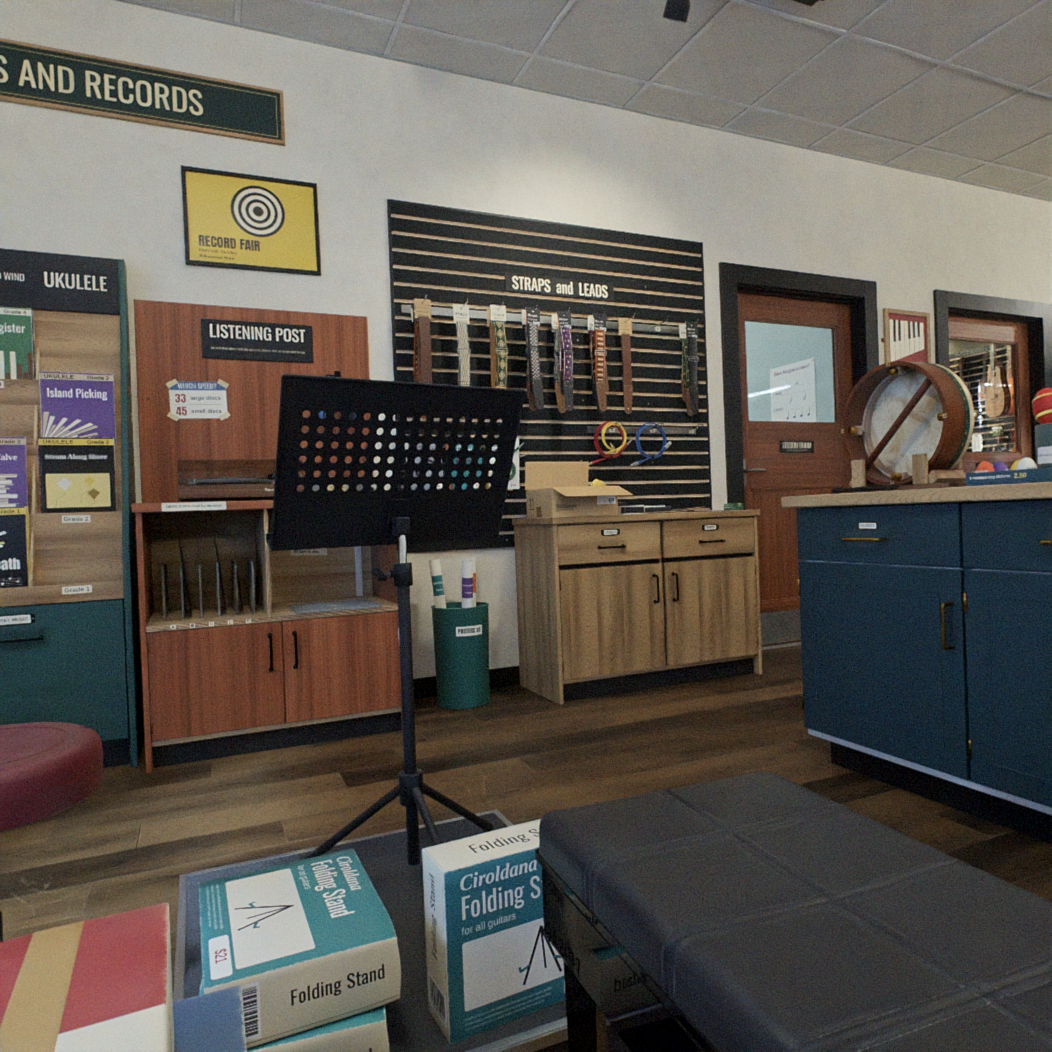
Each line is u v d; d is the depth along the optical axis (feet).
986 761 5.879
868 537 6.833
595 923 2.306
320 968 3.094
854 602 7.007
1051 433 6.081
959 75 12.033
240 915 3.446
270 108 10.306
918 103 12.829
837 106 12.824
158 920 2.423
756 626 11.828
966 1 10.251
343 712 8.992
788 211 14.097
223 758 8.559
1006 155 14.863
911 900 2.069
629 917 2.101
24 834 6.596
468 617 10.398
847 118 13.235
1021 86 12.396
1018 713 5.633
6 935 4.937
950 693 6.140
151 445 9.654
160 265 9.778
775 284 13.852
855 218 14.791
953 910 2.004
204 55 10.016
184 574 8.696
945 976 1.730
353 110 10.813
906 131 13.779
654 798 2.849
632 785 7.227
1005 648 5.706
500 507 5.262
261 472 10.193
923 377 7.163
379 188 10.956
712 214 13.382
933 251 15.684
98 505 8.645
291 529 4.537
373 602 9.626
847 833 2.493
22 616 7.970
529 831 3.784
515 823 6.434
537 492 11.004
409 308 11.040
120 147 9.603
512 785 7.349
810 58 11.421
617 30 10.587
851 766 7.401
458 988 3.399
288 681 8.740
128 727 8.406
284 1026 3.032
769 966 1.780
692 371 12.638
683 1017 1.845
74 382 8.752
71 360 9.053
